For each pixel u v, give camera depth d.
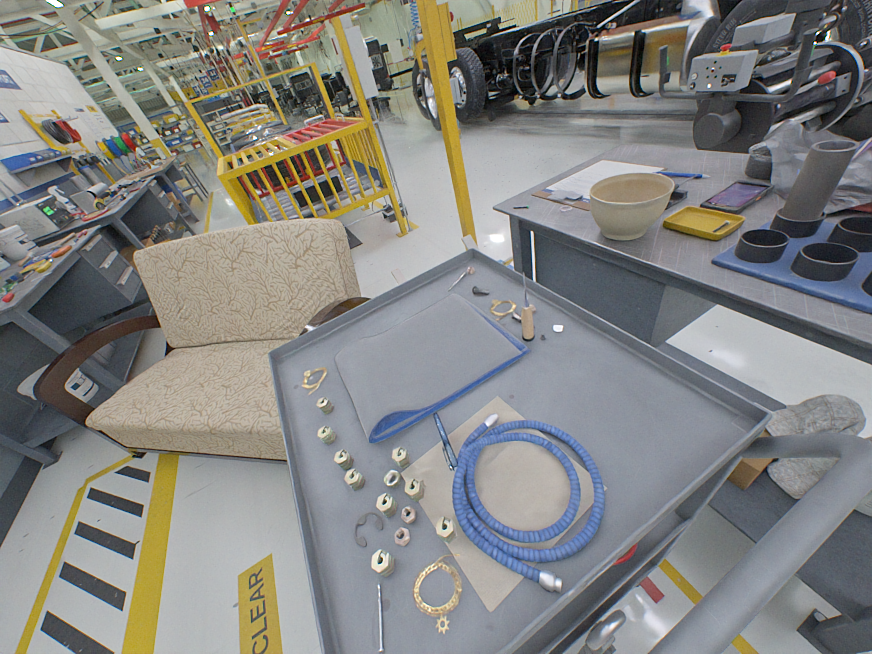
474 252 0.946
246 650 1.093
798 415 0.910
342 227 1.576
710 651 0.253
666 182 0.713
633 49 3.012
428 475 0.508
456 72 5.609
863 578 0.752
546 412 0.540
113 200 3.474
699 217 0.748
